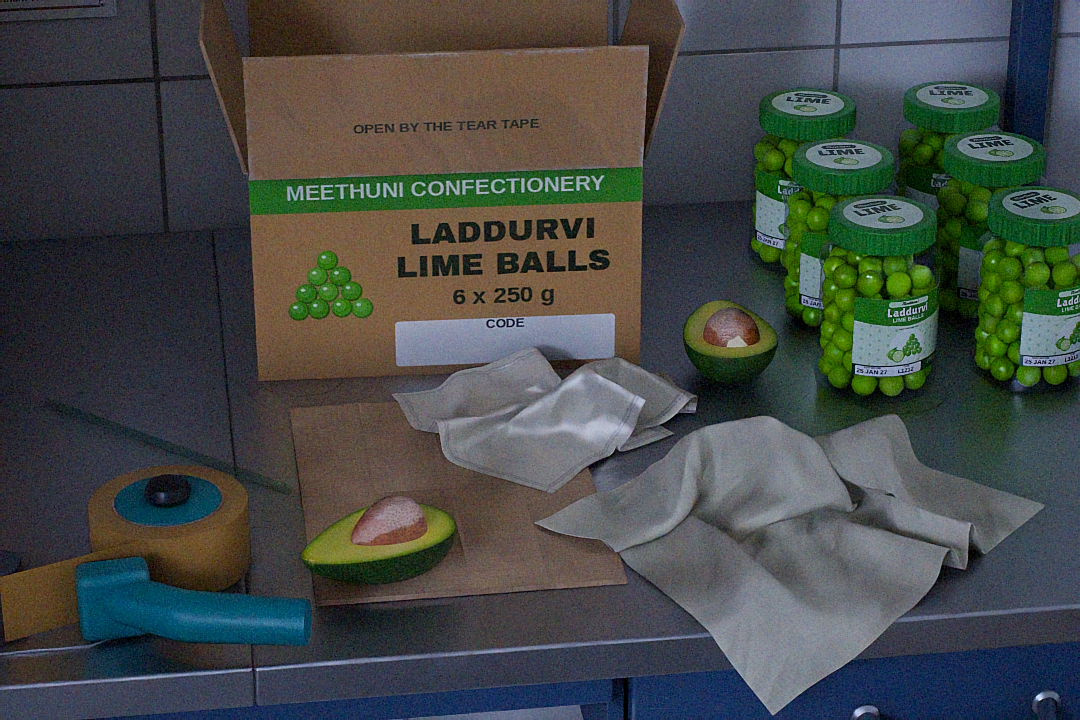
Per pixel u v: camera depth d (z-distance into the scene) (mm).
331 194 2099
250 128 2050
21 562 1898
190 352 2209
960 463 2030
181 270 2360
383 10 2289
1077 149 2535
